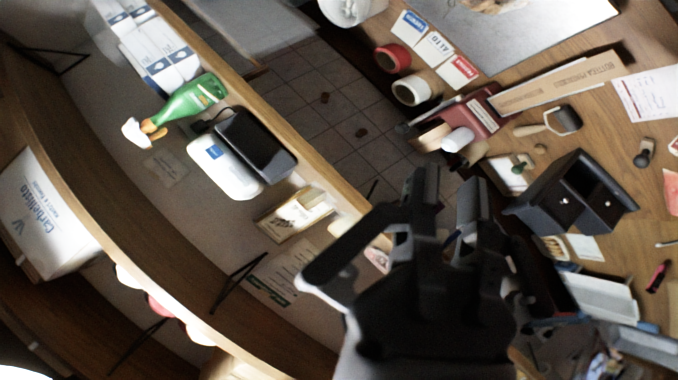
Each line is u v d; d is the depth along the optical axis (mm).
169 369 546
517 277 131
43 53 484
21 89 333
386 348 92
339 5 597
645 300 581
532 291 121
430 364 75
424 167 165
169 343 632
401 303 105
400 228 141
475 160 750
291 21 729
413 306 103
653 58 244
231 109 659
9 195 331
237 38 691
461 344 99
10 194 332
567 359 1014
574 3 236
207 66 463
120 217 447
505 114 528
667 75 243
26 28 358
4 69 291
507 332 106
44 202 356
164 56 431
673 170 336
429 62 653
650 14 194
